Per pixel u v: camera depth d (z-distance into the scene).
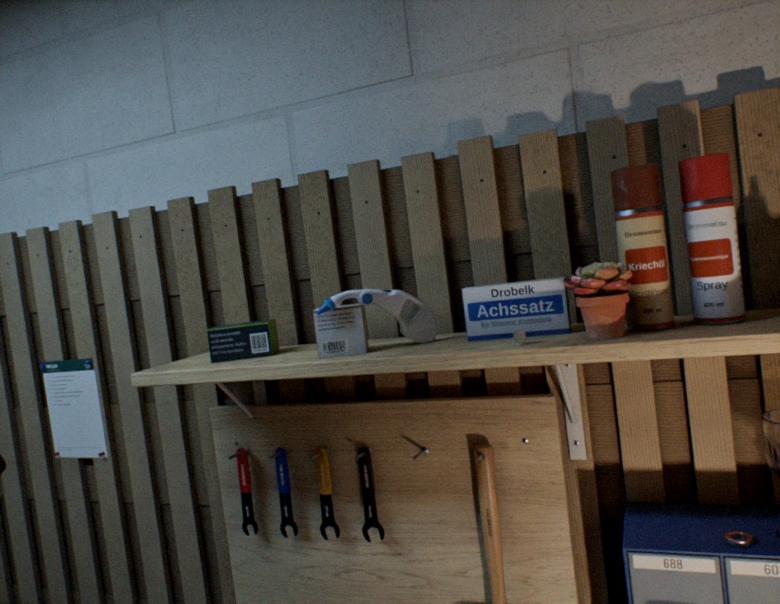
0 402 1.403
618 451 0.939
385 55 1.060
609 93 0.937
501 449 0.950
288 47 1.126
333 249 1.066
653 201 0.766
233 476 1.138
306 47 1.113
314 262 1.081
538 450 0.929
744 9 0.865
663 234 0.774
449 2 1.013
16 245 1.353
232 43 1.167
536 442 0.929
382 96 1.069
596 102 0.945
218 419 1.139
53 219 1.372
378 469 1.029
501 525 0.961
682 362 0.899
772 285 0.833
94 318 1.291
